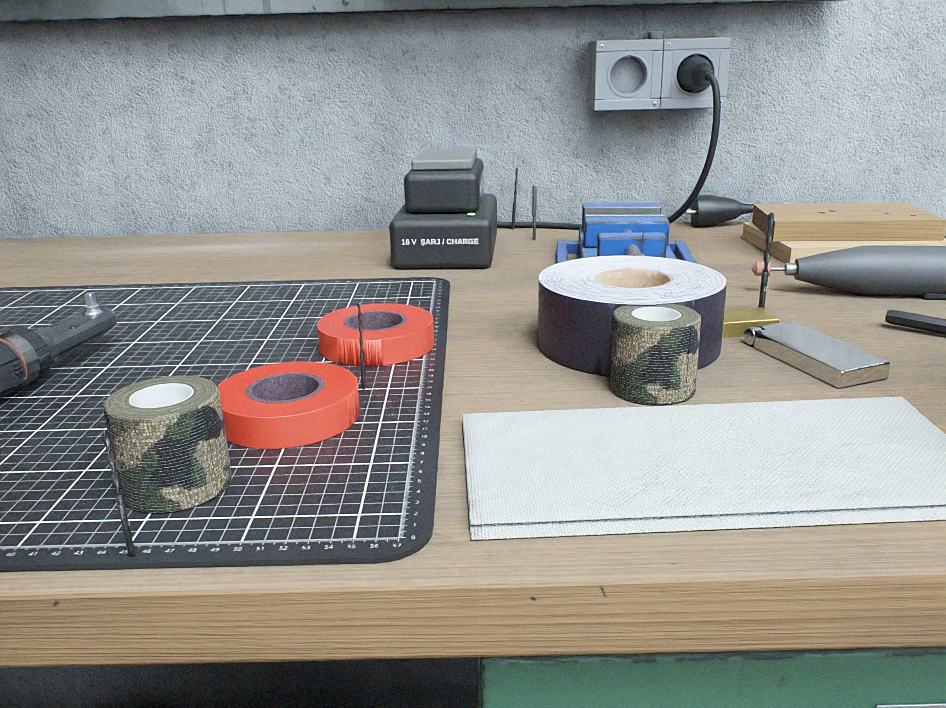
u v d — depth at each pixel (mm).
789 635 352
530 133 966
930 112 959
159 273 825
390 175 982
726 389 522
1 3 879
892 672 404
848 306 673
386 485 412
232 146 969
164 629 349
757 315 619
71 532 379
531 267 812
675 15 921
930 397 503
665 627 350
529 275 784
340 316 607
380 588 343
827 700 410
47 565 355
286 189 988
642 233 716
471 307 695
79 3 880
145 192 988
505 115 958
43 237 1007
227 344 613
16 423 491
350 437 463
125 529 353
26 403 519
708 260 820
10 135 964
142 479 385
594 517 378
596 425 465
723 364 561
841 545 360
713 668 403
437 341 608
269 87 946
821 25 925
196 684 1252
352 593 343
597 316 534
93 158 974
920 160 979
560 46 932
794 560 351
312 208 996
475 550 364
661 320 522
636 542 366
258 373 505
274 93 948
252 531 376
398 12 919
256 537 371
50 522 387
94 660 355
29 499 407
